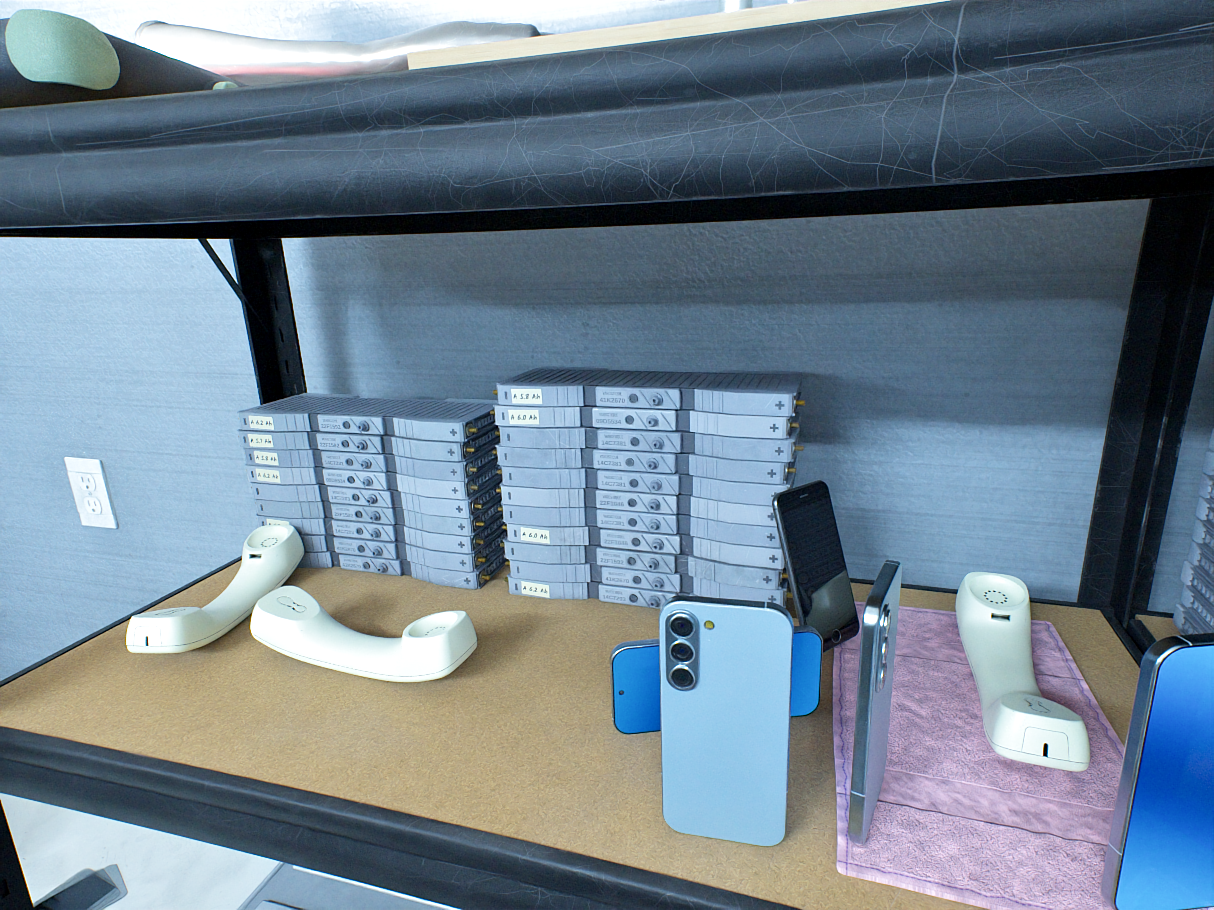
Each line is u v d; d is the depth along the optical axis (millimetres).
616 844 414
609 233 770
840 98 254
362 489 742
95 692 580
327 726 526
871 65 248
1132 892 356
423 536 729
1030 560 736
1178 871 356
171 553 1121
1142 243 577
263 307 843
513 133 292
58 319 1049
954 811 426
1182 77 224
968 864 391
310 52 556
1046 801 433
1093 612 647
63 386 1086
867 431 748
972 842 405
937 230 676
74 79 368
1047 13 230
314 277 899
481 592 718
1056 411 690
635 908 392
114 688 584
